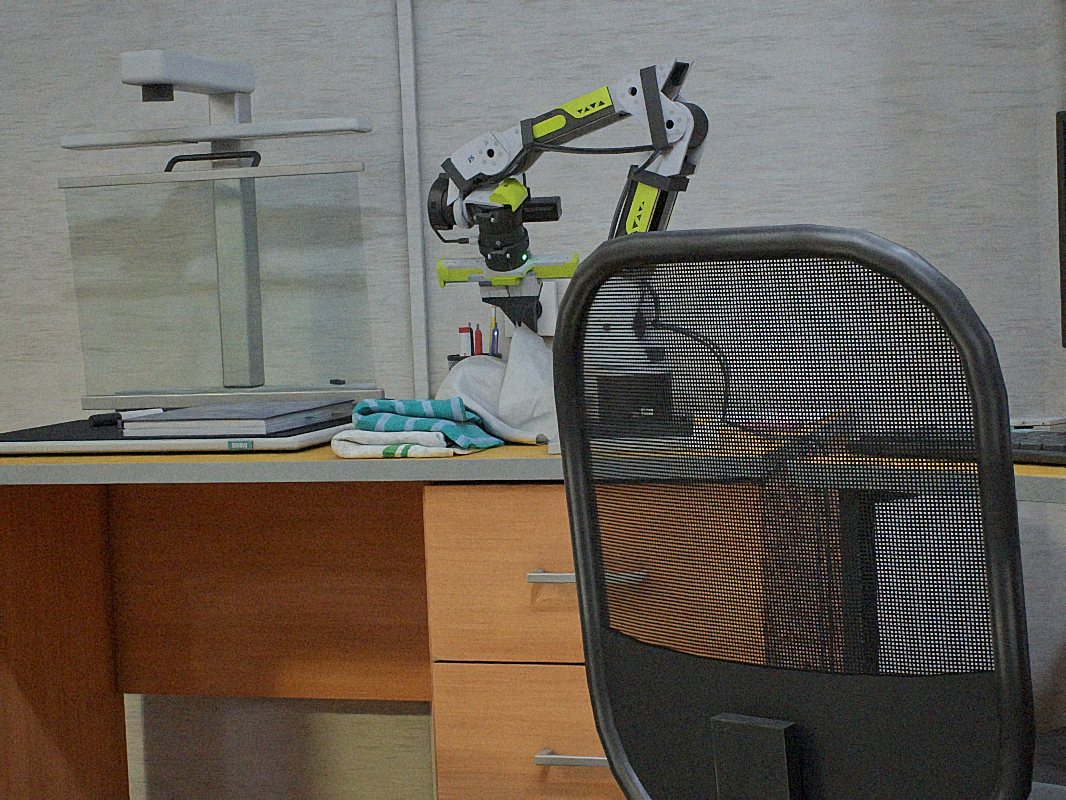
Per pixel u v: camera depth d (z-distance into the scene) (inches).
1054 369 120.41
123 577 136.59
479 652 104.80
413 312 131.53
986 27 120.54
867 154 123.06
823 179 123.93
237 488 133.72
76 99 137.99
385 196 132.11
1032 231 120.61
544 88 128.55
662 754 70.12
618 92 105.09
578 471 71.25
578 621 103.15
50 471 110.53
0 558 124.60
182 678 135.85
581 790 103.74
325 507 132.02
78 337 139.21
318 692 133.08
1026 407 121.42
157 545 135.69
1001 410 60.21
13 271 140.29
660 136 103.90
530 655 104.02
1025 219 120.68
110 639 136.56
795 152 124.30
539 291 112.24
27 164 139.40
